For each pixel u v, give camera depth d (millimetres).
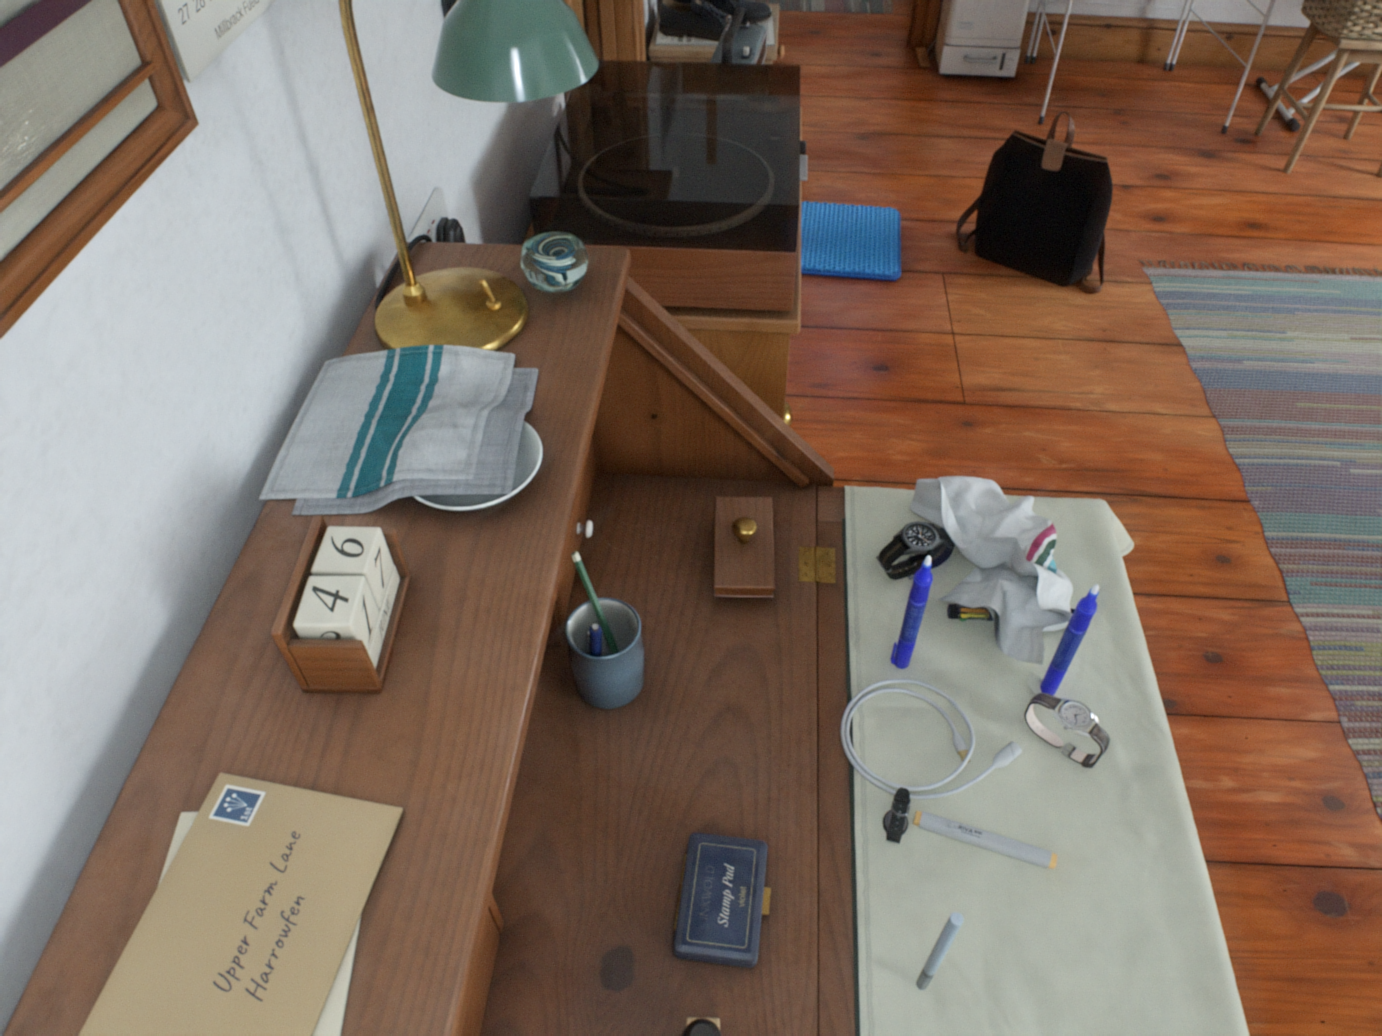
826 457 2238
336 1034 464
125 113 547
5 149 459
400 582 652
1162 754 874
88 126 508
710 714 910
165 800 550
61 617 539
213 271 675
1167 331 2564
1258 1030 1401
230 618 639
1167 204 3016
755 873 788
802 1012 731
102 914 505
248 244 720
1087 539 1054
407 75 1013
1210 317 2599
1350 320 2594
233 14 663
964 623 978
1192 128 3380
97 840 533
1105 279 2729
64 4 482
